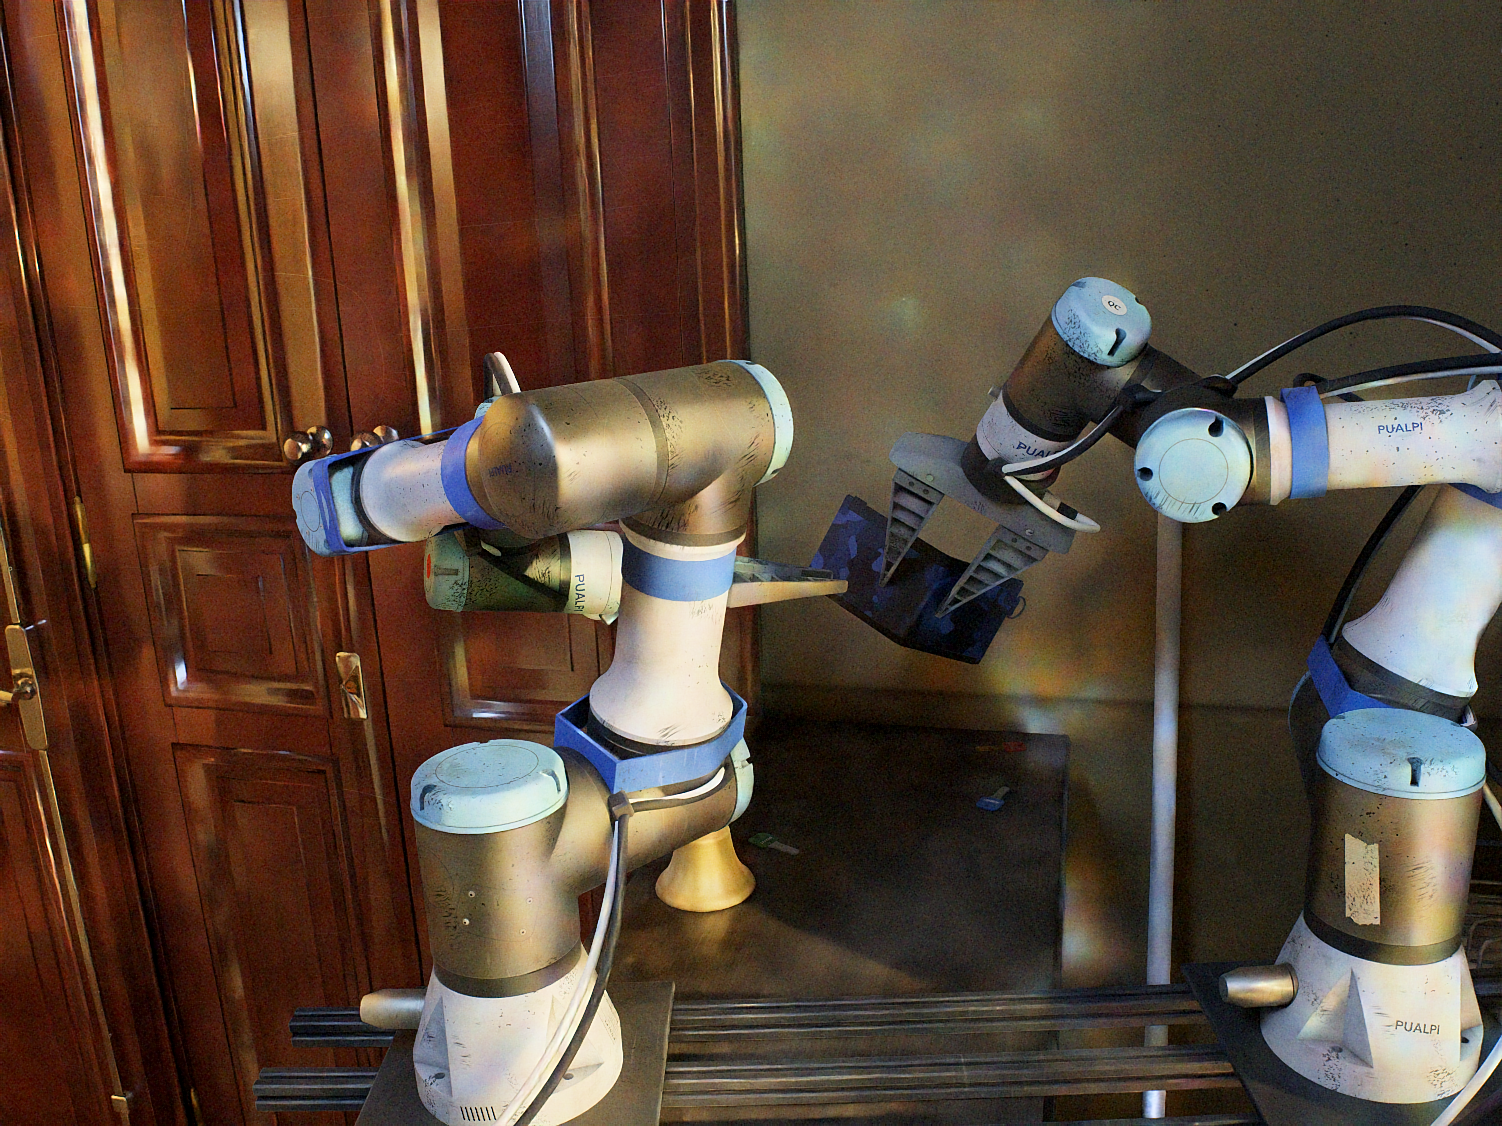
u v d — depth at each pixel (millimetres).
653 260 1325
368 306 1420
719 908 1015
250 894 1698
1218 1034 793
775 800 1203
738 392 708
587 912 1567
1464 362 723
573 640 1475
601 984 708
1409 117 1114
